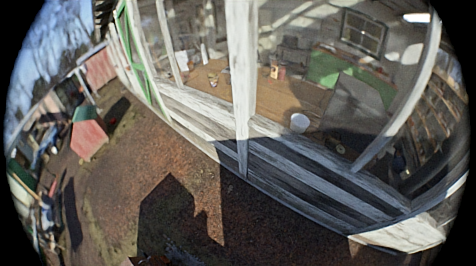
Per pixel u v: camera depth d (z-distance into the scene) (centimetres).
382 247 53.0
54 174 111.0
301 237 98.4
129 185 139.3
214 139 128.1
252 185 141.3
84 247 55.6
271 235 104.4
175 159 166.9
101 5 62.0
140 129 209.7
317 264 74.9
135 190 135.5
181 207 126.0
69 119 300.2
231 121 89.4
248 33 42.3
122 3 62.7
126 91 339.3
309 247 89.8
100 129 170.7
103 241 78.0
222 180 146.9
